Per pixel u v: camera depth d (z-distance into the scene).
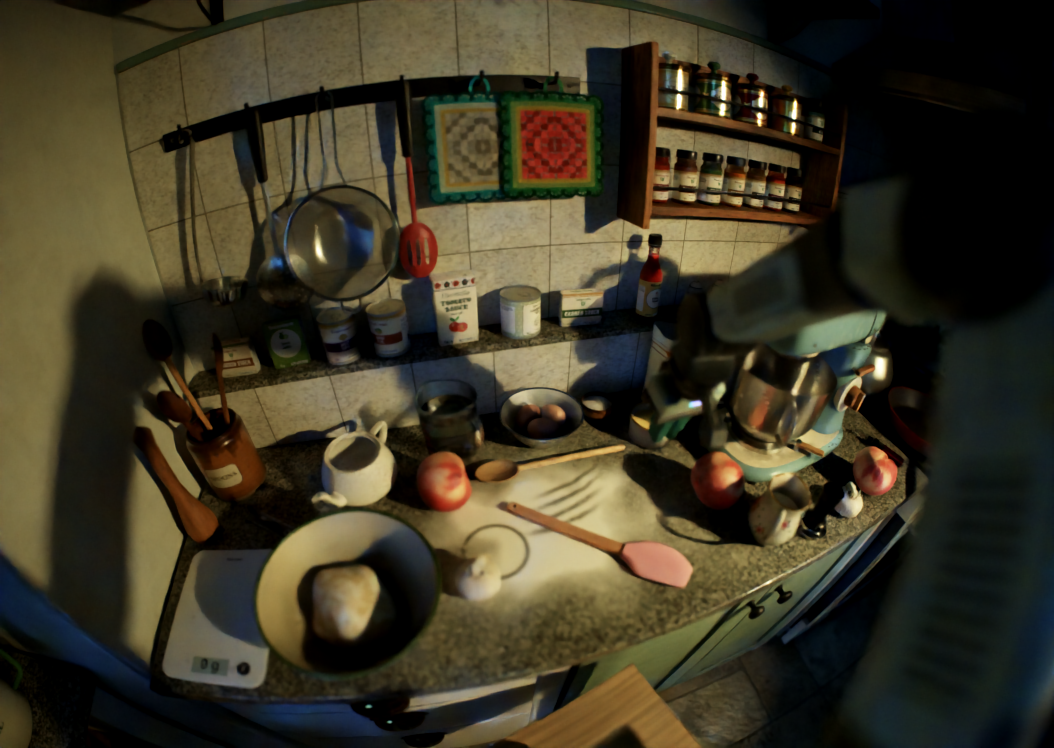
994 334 0.072
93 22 0.270
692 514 0.596
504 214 0.685
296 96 0.493
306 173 0.573
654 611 0.471
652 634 0.447
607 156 0.655
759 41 0.536
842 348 0.591
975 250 0.076
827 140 0.627
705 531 0.566
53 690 0.279
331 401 0.739
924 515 0.089
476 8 0.474
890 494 0.555
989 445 0.068
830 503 0.482
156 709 0.459
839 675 0.915
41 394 0.307
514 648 0.447
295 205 0.597
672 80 0.520
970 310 0.083
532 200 0.680
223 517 0.612
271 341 0.669
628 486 0.656
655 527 0.584
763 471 0.610
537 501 0.642
